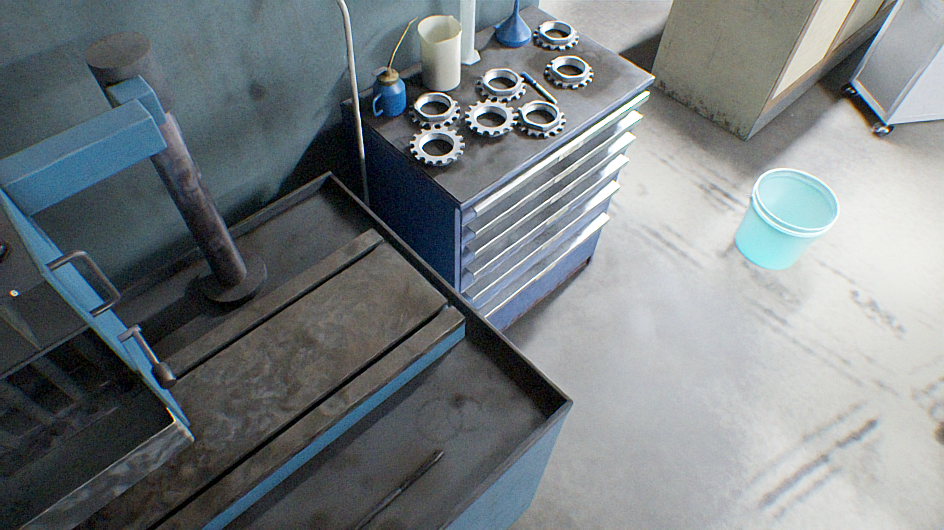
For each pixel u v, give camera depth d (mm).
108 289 725
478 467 1082
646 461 1916
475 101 1564
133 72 837
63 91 1075
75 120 1122
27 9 959
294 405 1059
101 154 777
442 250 1564
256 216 1381
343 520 1022
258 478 986
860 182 2690
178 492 965
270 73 1361
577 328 2201
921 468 1919
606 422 1990
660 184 2647
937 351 2180
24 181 729
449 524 1029
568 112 1548
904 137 2883
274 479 1030
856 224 2539
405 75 1622
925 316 2270
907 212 2589
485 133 1481
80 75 1079
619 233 2474
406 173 1472
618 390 2059
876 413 2030
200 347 1122
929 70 2576
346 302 1189
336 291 1204
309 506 1034
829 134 2878
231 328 1147
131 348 910
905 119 2807
